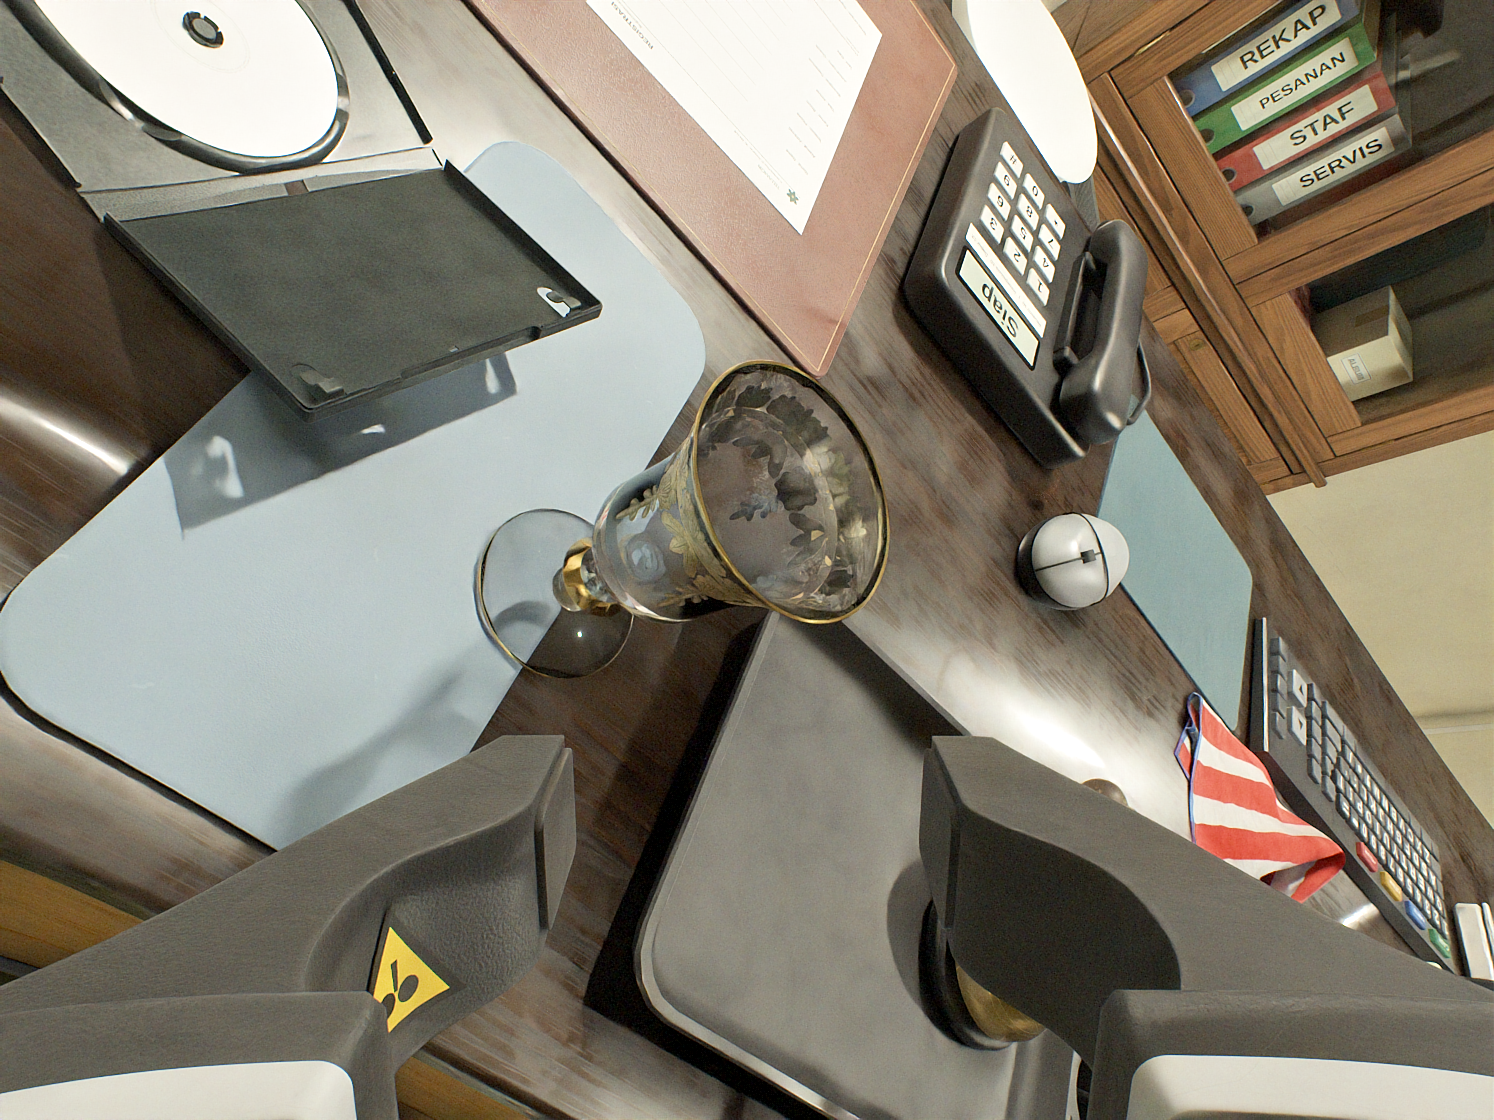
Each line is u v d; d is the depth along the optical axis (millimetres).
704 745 403
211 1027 63
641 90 466
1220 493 870
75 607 265
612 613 348
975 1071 466
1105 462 726
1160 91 1738
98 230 294
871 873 449
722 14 524
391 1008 101
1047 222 677
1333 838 821
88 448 278
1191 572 778
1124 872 99
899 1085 430
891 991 440
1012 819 110
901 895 460
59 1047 62
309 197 339
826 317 526
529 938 116
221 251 308
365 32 371
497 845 108
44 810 253
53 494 270
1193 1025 64
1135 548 719
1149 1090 60
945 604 544
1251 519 908
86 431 278
